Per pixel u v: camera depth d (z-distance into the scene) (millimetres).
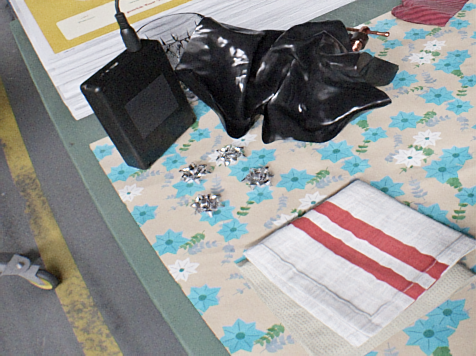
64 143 526
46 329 1036
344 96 487
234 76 502
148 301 1098
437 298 315
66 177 1520
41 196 1452
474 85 514
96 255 1236
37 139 1710
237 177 450
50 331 1031
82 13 615
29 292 1137
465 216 377
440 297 315
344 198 395
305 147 473
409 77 543
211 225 404
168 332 1018
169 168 471
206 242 389
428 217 373
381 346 293
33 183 1507
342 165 446
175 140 500
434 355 282
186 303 340
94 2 638
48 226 1339
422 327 301
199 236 395
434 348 286
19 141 1709
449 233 355
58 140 1692
